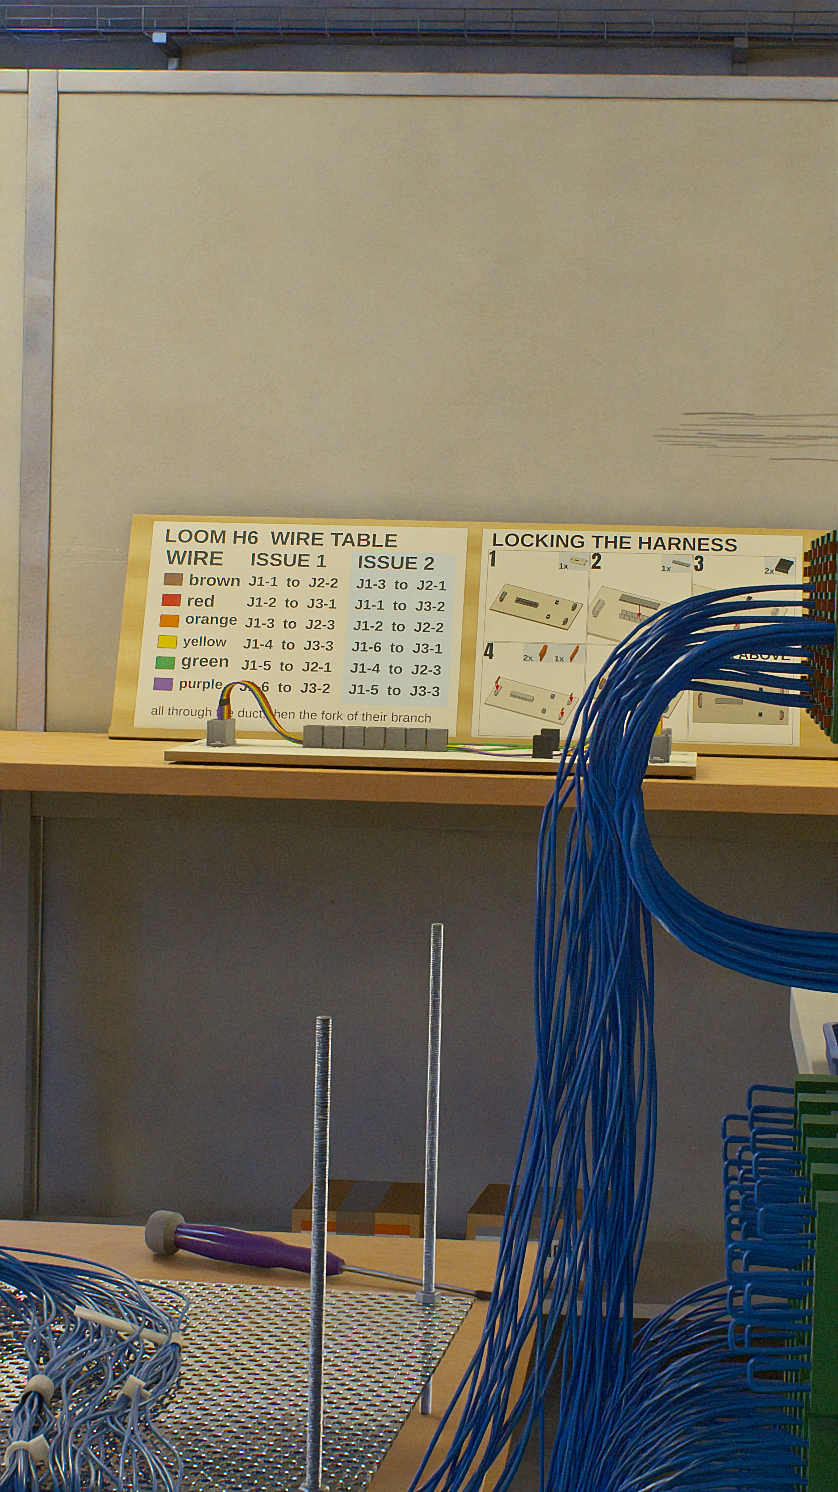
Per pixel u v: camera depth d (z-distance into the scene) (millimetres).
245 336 4165
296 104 4144
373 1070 4197
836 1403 609
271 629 4080
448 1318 983
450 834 4172
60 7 6915
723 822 4060
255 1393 888
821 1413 610
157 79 4155
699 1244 4112
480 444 4144
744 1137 737
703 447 4117
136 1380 870
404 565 4100
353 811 4103
